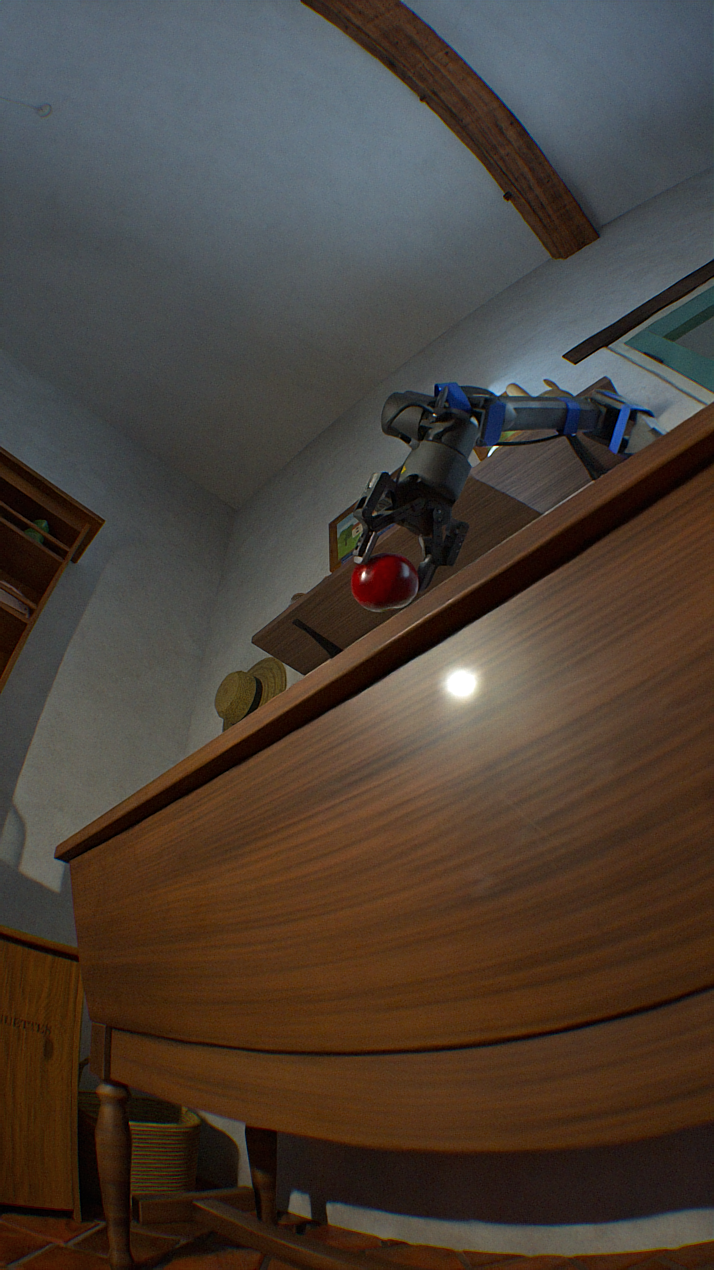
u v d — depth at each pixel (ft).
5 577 5.217
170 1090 1.300
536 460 3.589
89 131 4.193
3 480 4.996
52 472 6.715
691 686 0.858
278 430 9.360
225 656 6.915
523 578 1.199
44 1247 0.720
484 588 1.215
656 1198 0.949
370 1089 0.924
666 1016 0.647
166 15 2.789
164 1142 1.937
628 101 4.280
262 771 1.600
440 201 6.156
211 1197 1.373
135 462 8.600
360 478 6.898
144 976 1.655
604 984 0.739
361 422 8.224
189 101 4.232
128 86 3.733
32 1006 2.015
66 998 2.214
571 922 0.839
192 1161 1.973
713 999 0.606
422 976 0.986
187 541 8.719
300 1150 2.173
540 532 1.144
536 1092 0.703
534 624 1.152
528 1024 0.790
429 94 4.330
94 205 5.280
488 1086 0.772
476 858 1.031
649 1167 1.097
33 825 4.132
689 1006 0.629
